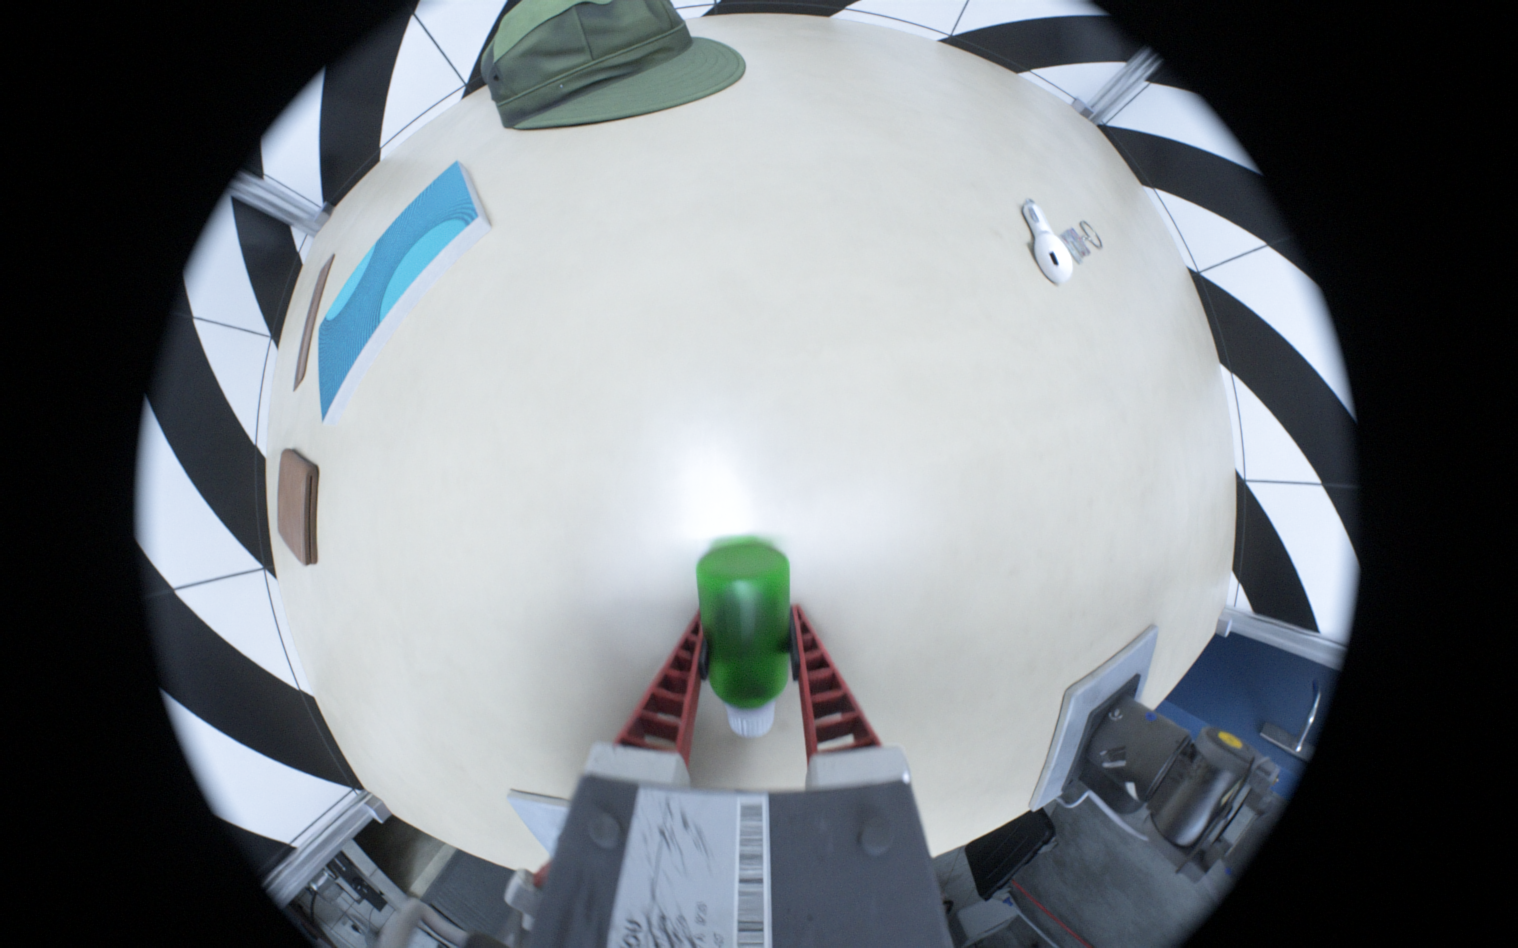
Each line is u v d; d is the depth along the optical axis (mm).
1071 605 153
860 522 148
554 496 146
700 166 133
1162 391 143
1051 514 149
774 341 142
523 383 141
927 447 146
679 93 121
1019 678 155
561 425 143
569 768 157
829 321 141
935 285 140
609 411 143
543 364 141
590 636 150
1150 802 63
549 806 149
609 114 120
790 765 157
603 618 150
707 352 142
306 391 134
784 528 147
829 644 151
